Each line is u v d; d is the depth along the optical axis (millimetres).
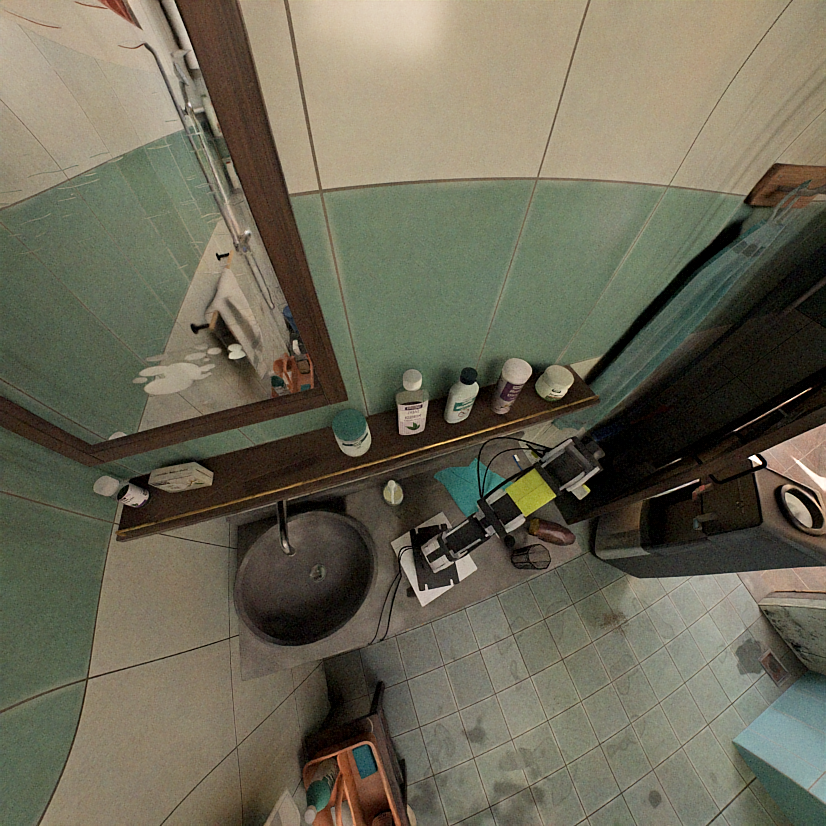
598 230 343
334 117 183
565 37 169
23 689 229
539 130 226
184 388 332
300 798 606
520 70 183
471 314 409
